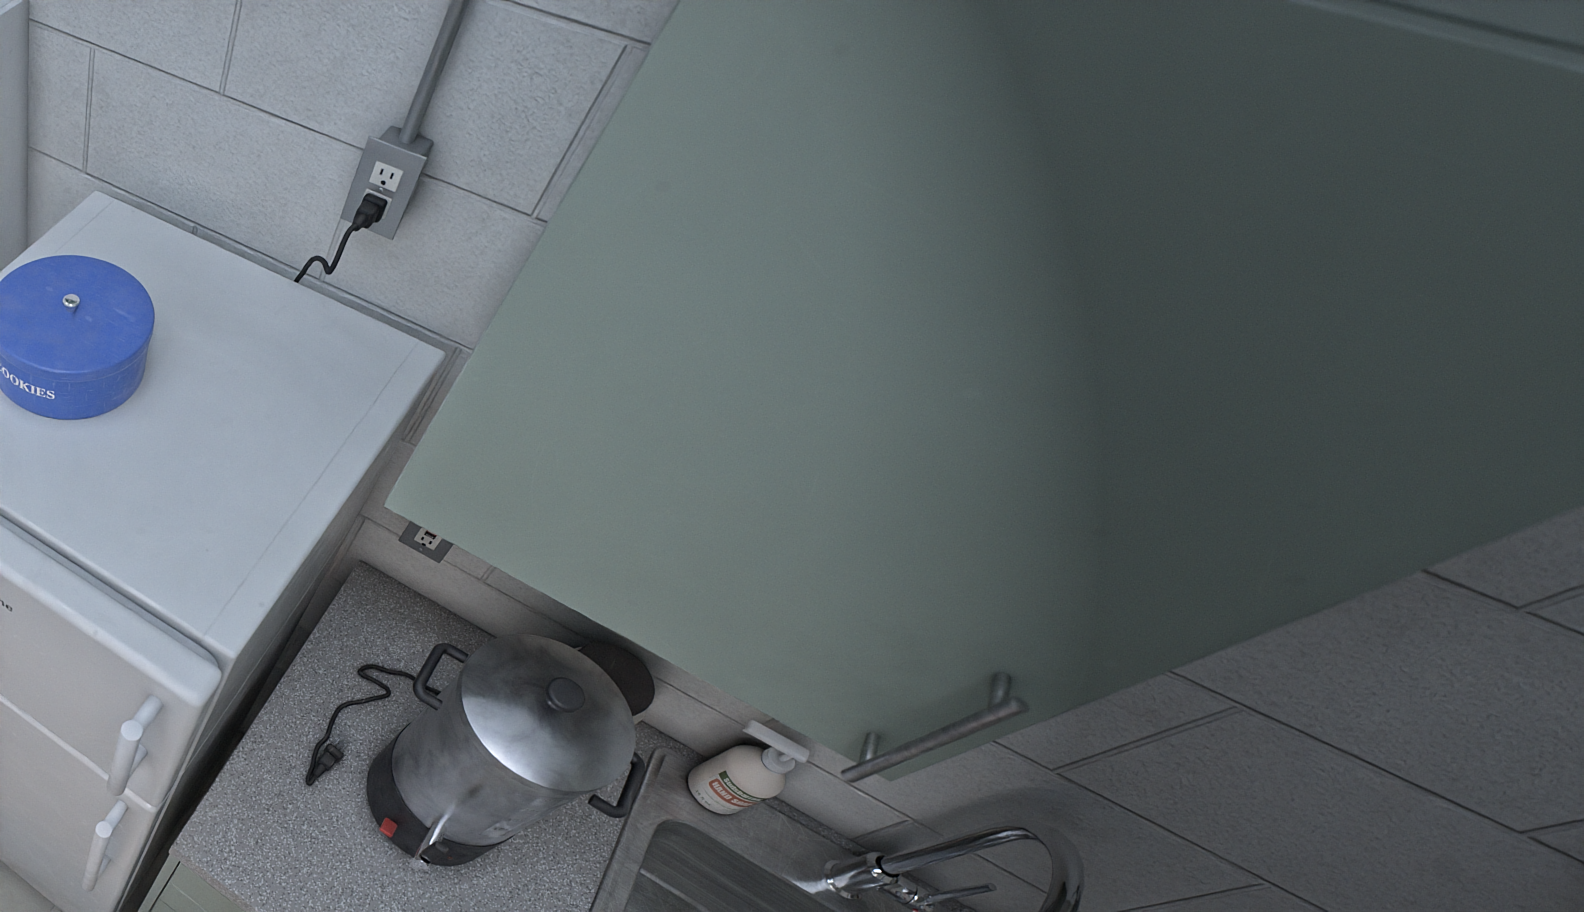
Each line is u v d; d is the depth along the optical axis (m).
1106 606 0.615
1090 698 0.660
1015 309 0.542
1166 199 0.473
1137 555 0.584
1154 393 0.527
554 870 1.295
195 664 0.908
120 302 1.074
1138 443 0.546
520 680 1.048
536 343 0.753
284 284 1.217
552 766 1.000
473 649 1.494
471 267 1.103
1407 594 0.760
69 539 0.990
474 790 1.089
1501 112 0.392
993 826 1.071
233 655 0.910
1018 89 0.481
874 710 0.779
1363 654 0.805
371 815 1.343
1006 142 0.497
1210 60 0.433
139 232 1.282
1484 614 0.738
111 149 1.339
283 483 1.029
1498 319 0.429
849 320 0.600
